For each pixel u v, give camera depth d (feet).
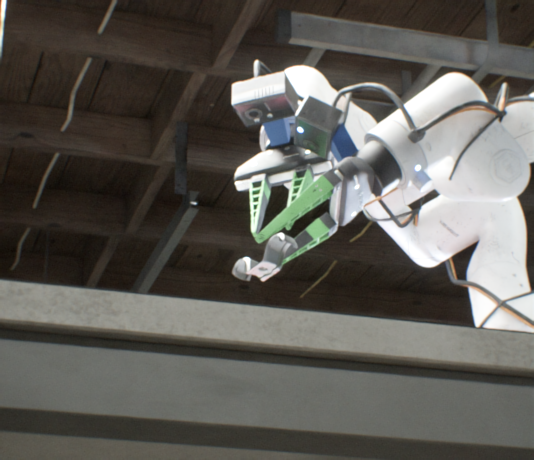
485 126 5.380
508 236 6.982
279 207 17.275
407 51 11.930
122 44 13.097
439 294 20.009
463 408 2.801
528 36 13.683
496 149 5.393
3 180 16.674
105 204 16.869
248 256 18.691
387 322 2.783
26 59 14.021
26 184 16.646
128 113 15.056
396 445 2.770
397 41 11.938
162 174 15.352
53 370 2.585
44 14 12.983
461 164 5.422
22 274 18.388
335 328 2.745
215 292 19.054
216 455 3.430
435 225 7.067
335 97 5.550
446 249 7.107
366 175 5.240
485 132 5.394
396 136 5.316
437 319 19.847
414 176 5.357
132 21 13.214
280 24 11.621
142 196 15.937
